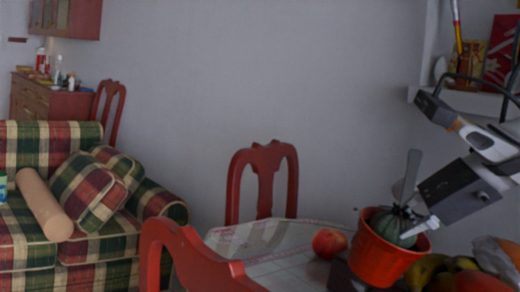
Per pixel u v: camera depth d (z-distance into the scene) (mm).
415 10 1132
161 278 1896
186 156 2233
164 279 1903
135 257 1874
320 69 1475
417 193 616
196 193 2123
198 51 2202
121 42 3031
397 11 1189
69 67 3968
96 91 3230
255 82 1799
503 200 900
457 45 1057
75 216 1753
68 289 1751
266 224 1204
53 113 3249
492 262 600
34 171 2263
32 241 1693
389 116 1197
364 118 1284
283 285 864
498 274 590
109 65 3190
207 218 2019
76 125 2501
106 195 1754
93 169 1888
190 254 626
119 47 3056
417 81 1118
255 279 894
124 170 2025
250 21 1849
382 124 1218
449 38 1160
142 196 2012
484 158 520
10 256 1642
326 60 1451
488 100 895
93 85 3439
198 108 2171
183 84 2310
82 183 1853
